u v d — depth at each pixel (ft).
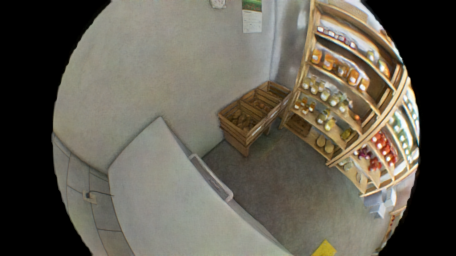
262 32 2.533
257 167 4.225
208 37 1.749
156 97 1.840
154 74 1.518
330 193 3.219
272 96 3.942
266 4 1.657
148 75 1.436
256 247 0.847
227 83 3.131
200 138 3.770
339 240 1.839
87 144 0.800
